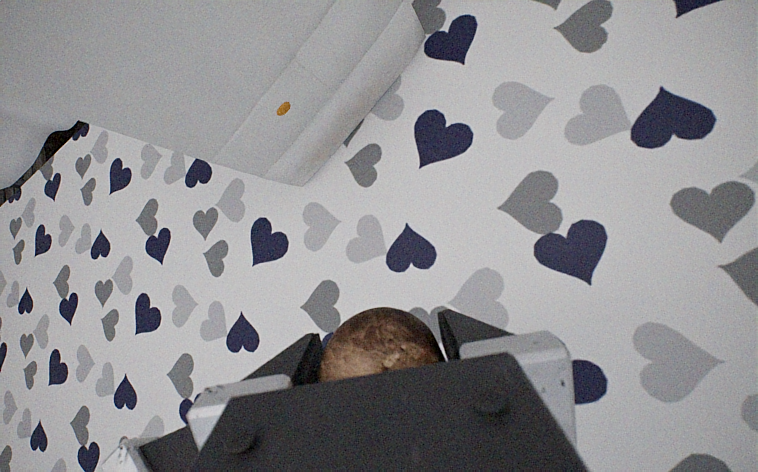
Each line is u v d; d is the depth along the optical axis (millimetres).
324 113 281
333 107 281
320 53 235
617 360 223
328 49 237
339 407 74
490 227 264
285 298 334
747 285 202
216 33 190
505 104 270
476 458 57
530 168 257
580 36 254
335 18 225
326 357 122
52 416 468
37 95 163
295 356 122
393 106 310
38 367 495
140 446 127
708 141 217
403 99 306
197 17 180
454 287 270
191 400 369
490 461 56
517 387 70
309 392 81
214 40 192
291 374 109
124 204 455
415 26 278
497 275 259
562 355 90
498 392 67
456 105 286
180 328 388
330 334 310
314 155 306
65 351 473
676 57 228
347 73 265
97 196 482
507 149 266
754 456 193
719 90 217
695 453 203
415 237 288
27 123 522
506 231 259
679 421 208
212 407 94
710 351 206
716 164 214
